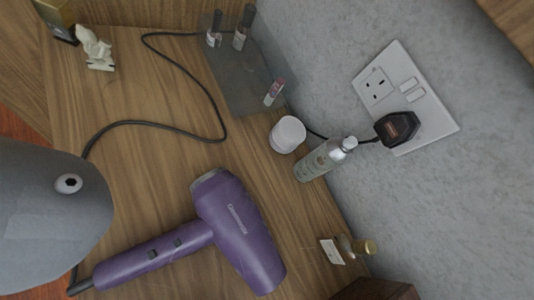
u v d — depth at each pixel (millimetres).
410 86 271
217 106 413
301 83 459
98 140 306
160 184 316
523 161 212
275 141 406
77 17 405
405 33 272
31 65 450
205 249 305
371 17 303
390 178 336
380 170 348
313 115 451
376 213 374
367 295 313
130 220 283
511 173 221
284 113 477
